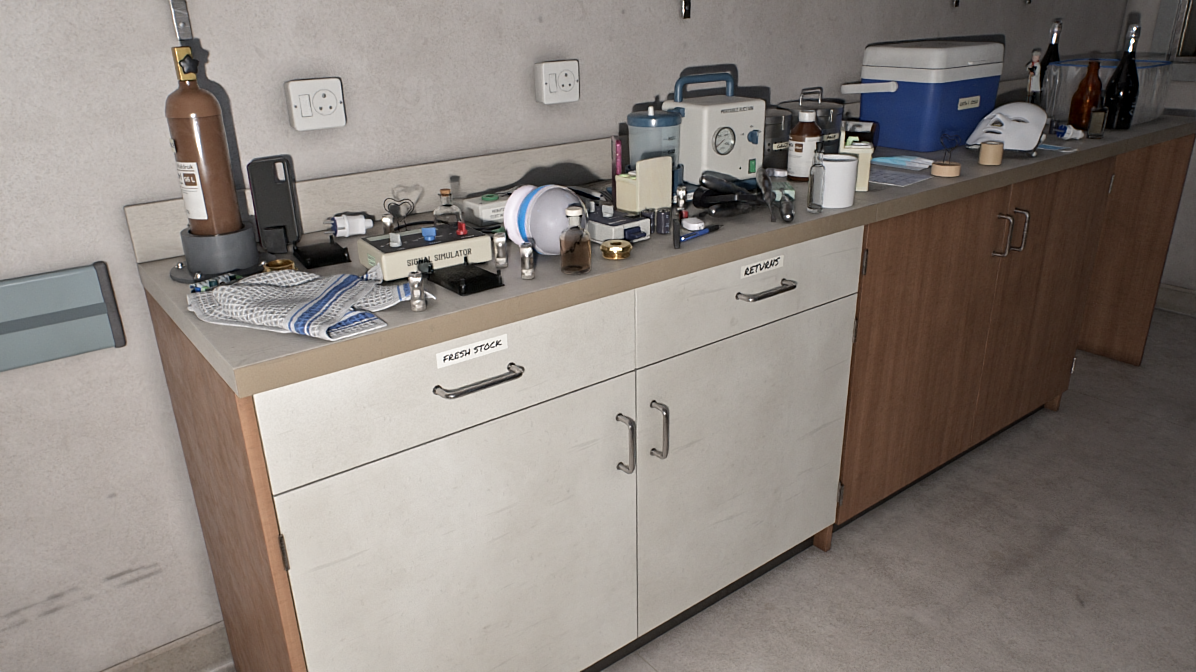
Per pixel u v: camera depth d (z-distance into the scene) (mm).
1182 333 3377
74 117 1348
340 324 1141
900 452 2153
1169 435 2613
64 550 1527
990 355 2312
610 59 1957
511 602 1446
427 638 1353
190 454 1508
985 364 2309
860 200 1770
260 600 1284
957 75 2240
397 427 1204
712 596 1922
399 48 1642
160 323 1403
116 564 1591
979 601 1923
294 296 1209
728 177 1808
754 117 1799
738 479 1752
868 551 2104
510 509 1383
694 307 1518
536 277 1327
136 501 1580
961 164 2112
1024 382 2503
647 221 1498
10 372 1394
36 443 1448
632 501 1565
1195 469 2426
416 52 1665
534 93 1858
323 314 1139
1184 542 2109
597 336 1392
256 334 1122
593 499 1499
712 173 1778
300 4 1508
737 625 1867
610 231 1456
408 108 1688
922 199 1842
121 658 1649
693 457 1639
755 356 1669
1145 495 2308
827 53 2417
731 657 1777
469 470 1307
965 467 2465
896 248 1870
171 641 1702
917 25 2640
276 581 1155
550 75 1826
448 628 1374
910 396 2101
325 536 1183
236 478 1186
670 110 1753
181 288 1315
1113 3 3395
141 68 1385
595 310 1373
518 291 1265
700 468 1663
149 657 1678
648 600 1682
